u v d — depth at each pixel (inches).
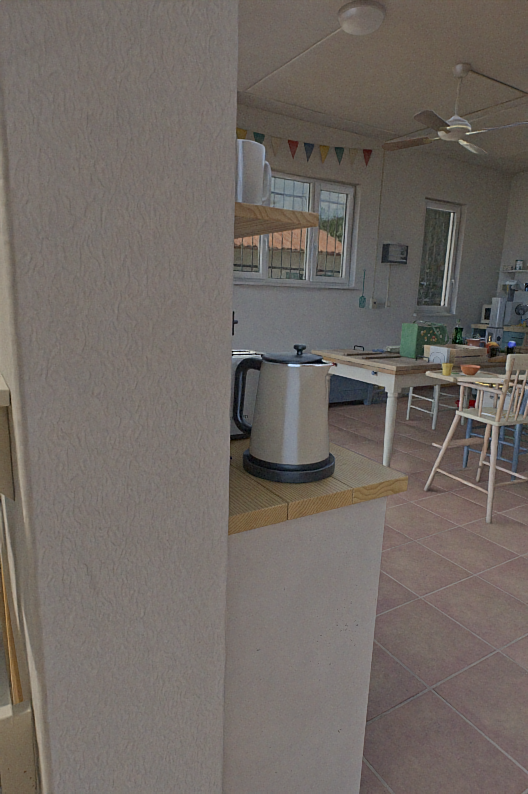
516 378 108.62
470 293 271.31
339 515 35.50
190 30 20.32
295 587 34.67
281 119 192.71
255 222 30.27
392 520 109.88
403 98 172.34
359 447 161.74
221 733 29.08
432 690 62.76
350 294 227.94
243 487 34.02
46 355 19.96
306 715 38.01
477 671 66.18
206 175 21.88
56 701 23.22
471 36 130.09
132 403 22.22
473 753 54.21
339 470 37.96
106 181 19.82
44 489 20.98
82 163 19.25
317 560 35.26
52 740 23.51
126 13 18.99
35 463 20.58
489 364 146.79
